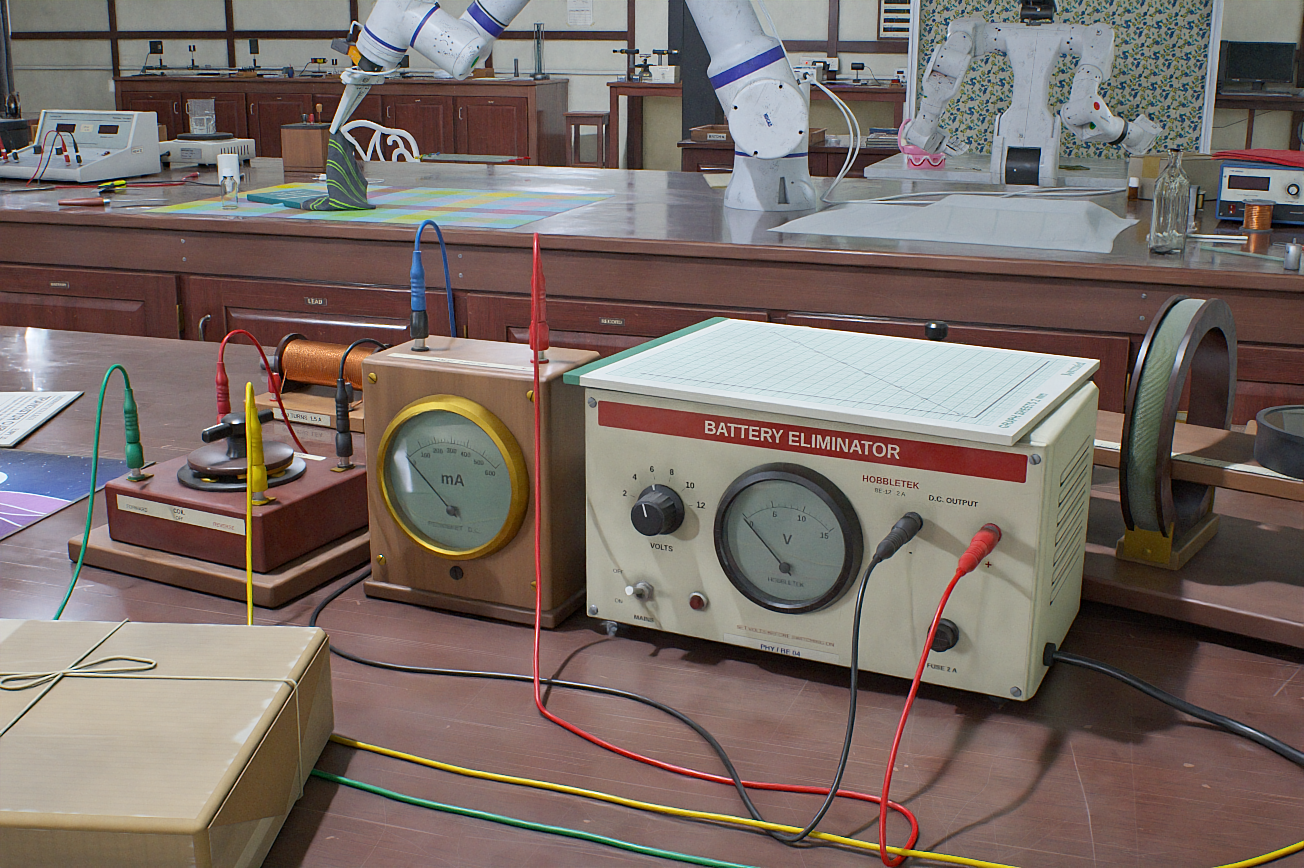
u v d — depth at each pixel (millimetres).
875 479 836
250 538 935
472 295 2819
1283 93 9494
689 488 890
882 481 834
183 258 3013
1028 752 792
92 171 3589
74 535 1118
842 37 10823
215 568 1003
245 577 987
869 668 866
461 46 2946
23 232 3124
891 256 2546
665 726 821
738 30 2861
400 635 940
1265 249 2625
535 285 893
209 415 1463
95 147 3749
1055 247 2609
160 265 3037
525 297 2789
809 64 10892
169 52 12591
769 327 1043
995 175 5116
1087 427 891
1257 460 956
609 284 2741
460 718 829
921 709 843
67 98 13031
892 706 846
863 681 879
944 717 833
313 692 758
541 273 933
